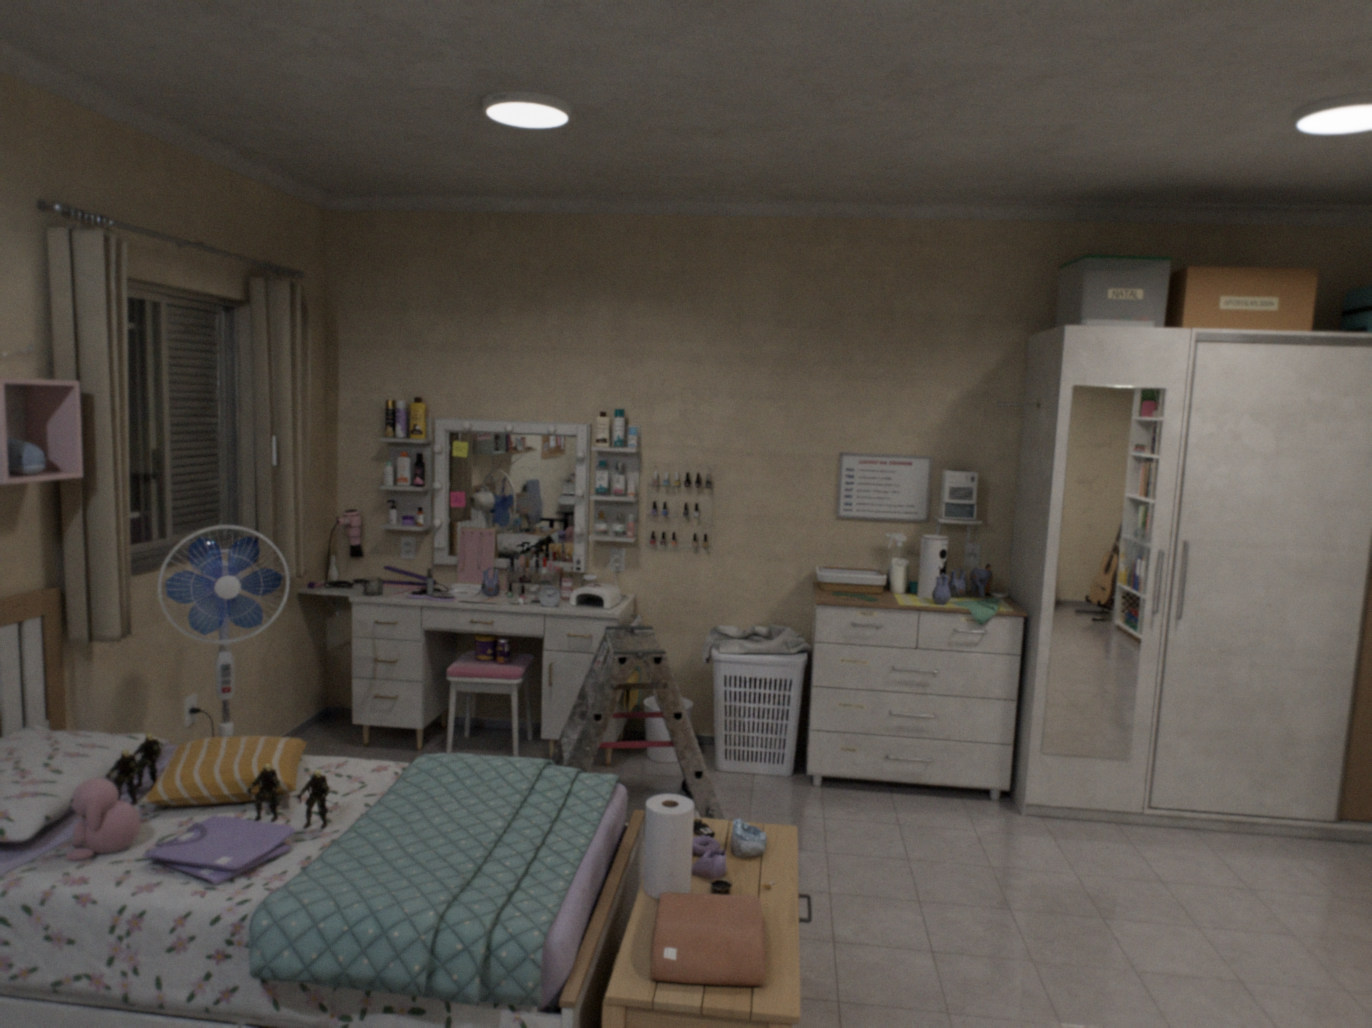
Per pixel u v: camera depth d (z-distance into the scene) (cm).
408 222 467.0
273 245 427.9
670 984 204.4
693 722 479.7
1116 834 392.8
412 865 223.9
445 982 195.4
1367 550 377.9
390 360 476.2
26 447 277.3
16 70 282.3
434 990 195.8
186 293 378.1
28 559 297.8
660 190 434.2
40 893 213.2
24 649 294.5
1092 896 340.7
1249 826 398.3
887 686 419.0
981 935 312.3
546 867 231.0
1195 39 241.0
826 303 448.4
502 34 255.5
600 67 277.9
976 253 438.0
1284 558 381.9
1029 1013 272.1
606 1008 200.7
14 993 213.9
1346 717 386.2
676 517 468.6
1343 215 416.4
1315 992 287.1
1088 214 429.2
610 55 268.0
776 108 309.6
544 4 235.1
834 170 386.3
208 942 207.4
